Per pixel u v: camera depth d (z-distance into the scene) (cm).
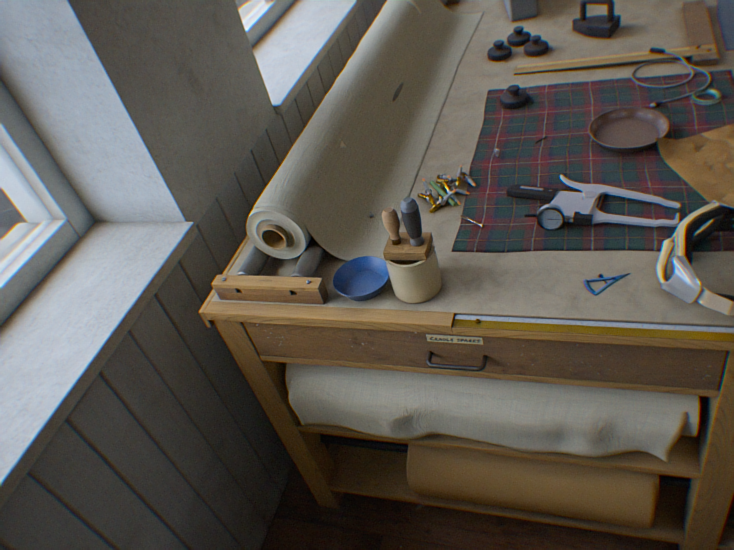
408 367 131.2
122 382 131.0
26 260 139.7
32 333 129.7
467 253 130.3
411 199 111.0
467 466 157.3
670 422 122.9
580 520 159.9
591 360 115.0
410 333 123.2
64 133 139.2
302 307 129.0
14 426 111.1
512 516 165.3
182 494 150.9
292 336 134.3
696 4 187.6
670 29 183.6
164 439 144.1
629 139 146.5
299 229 130.6
